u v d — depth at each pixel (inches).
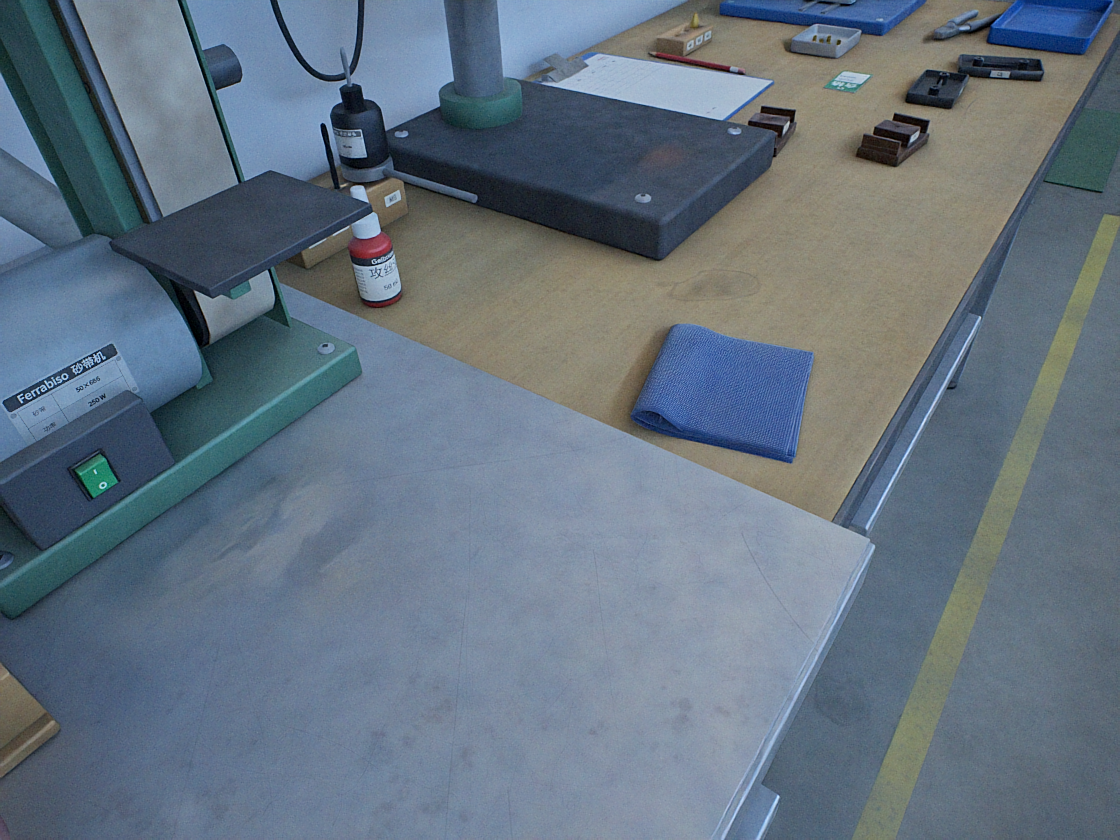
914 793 44.50
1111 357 74.14
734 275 28.40
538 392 23.69
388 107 38.92
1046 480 62.45
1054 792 44.25
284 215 16.29
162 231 15.94
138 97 15.37
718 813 12.36
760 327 25.84
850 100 41.40
